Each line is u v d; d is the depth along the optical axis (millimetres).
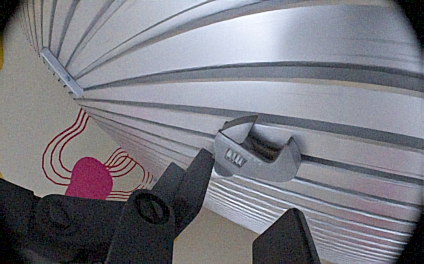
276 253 73
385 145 70
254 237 591
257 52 81
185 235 713
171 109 188
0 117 435
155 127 259
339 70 71
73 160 688
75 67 280
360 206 121
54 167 629
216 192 373
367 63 52
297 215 82
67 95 640
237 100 117
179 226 51
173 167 75
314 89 78
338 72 70
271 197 224
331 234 213
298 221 78
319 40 59
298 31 62
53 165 625
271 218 308
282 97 94
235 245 601
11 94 461
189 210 50
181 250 672
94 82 274
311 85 77
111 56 196
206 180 67
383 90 54
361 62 54
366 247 183
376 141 74
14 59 442
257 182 210
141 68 152
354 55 54
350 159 94
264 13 64
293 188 167
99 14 123
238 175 228
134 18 105
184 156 295
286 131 112
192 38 96
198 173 65
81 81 330
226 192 326
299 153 119
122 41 134
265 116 124
